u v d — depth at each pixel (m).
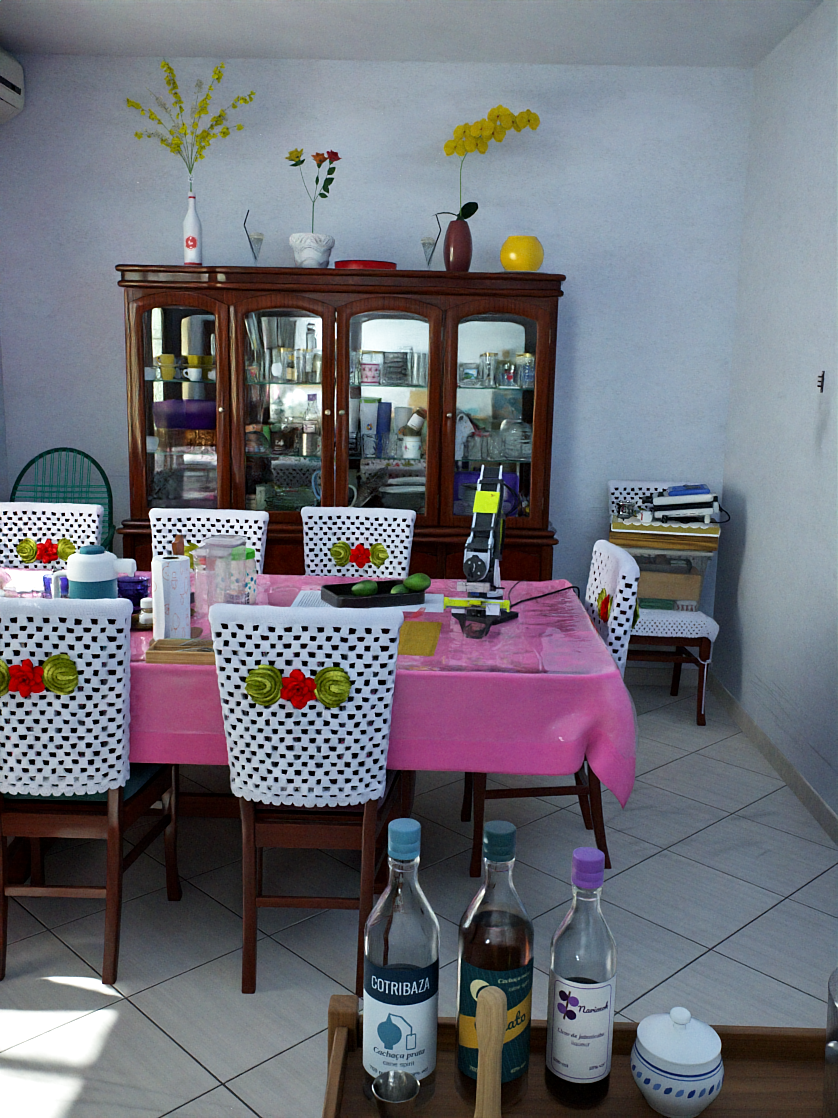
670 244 4.826
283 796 2.475
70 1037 2.404
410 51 4.554
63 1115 2.157
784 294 4.179
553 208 4.806
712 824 3.612
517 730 2.600
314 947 2.793
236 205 4.827
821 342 3.754
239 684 2.422
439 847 3.388
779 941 2.877
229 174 4.803
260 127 4.764
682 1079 1.041
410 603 3.339
